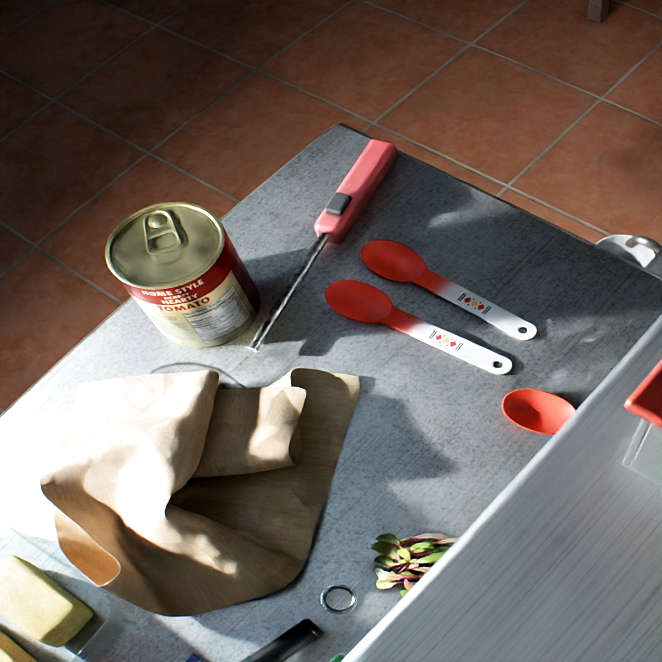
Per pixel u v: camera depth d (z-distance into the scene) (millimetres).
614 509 455
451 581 438
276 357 719
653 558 442
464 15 2034
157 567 626
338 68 1957
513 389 702
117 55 2003
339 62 1966
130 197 1794
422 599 433
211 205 1779
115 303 1670
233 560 603
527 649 420
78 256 1725
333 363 716
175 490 602
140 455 630
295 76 1948
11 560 596
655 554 443
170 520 591
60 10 2096
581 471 466
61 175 1828
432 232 776
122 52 2007
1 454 678
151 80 1957
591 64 1950
